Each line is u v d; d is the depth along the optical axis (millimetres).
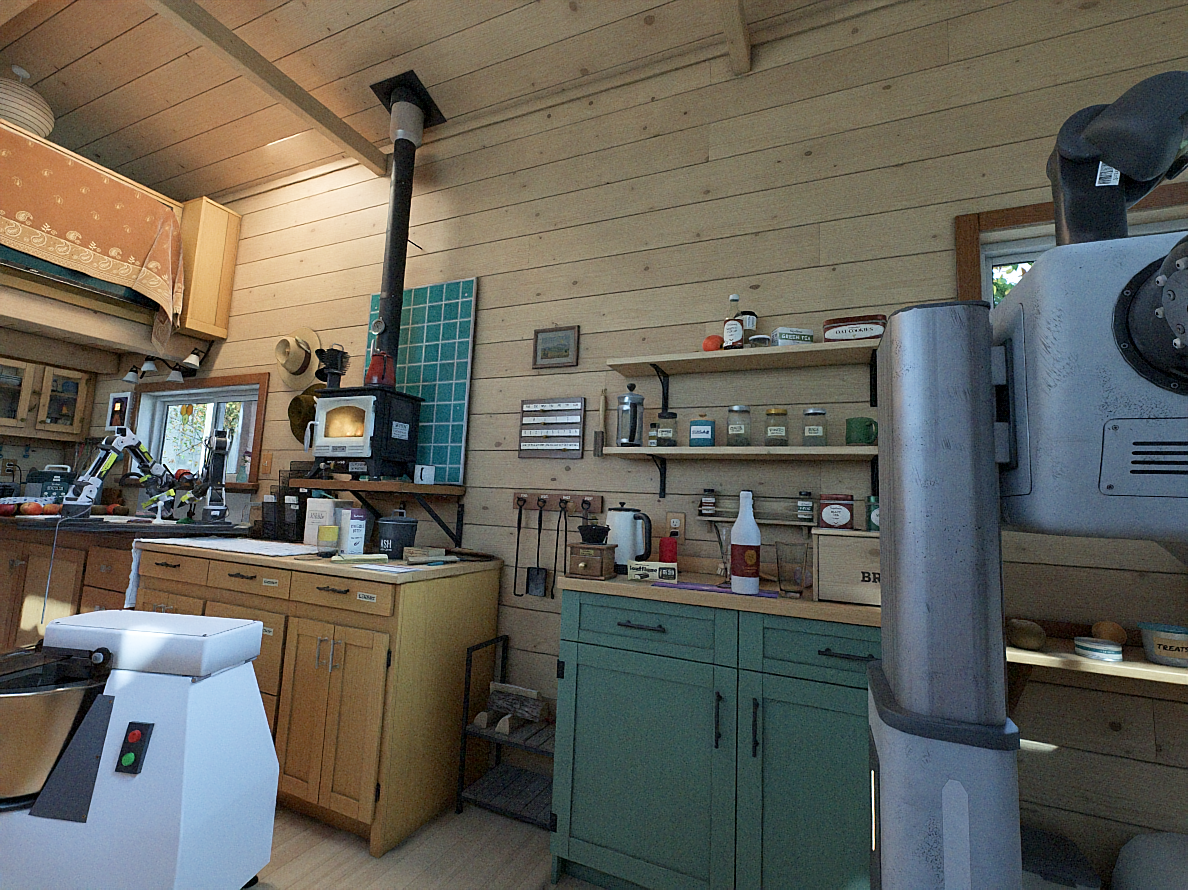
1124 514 491
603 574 1674
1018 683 1399
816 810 1358
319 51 2525
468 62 2454
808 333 1831
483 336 2539
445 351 2576
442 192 2759
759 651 1450
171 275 3187
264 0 2355
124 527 2412
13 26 2672
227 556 2134
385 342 2505
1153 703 1457
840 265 1923
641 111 2335
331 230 3077
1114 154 587
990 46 1811
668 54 2279
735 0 1852
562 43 2310
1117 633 1425
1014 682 1406
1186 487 469
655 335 2181
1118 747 1475
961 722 530
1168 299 421
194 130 3079
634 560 1852
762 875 1389
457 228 2687
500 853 1757
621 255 2289
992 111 1785
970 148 1799
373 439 2236
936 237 1808
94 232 2825
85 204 2791
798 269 1986
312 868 1647
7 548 2953
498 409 2453
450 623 2028
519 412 2406
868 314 1866
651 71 2321
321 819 1887
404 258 2592
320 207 3142
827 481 1854
